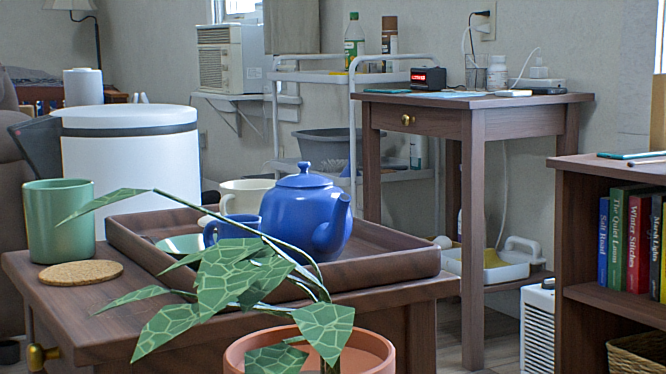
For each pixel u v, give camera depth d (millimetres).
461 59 2798
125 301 718
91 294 931
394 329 970
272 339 768
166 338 574
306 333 565
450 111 2222
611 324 1899
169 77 5464
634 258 1753
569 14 2366
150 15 5671
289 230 967
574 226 1812
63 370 958
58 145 2053
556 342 1848
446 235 2810
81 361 778
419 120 2350
